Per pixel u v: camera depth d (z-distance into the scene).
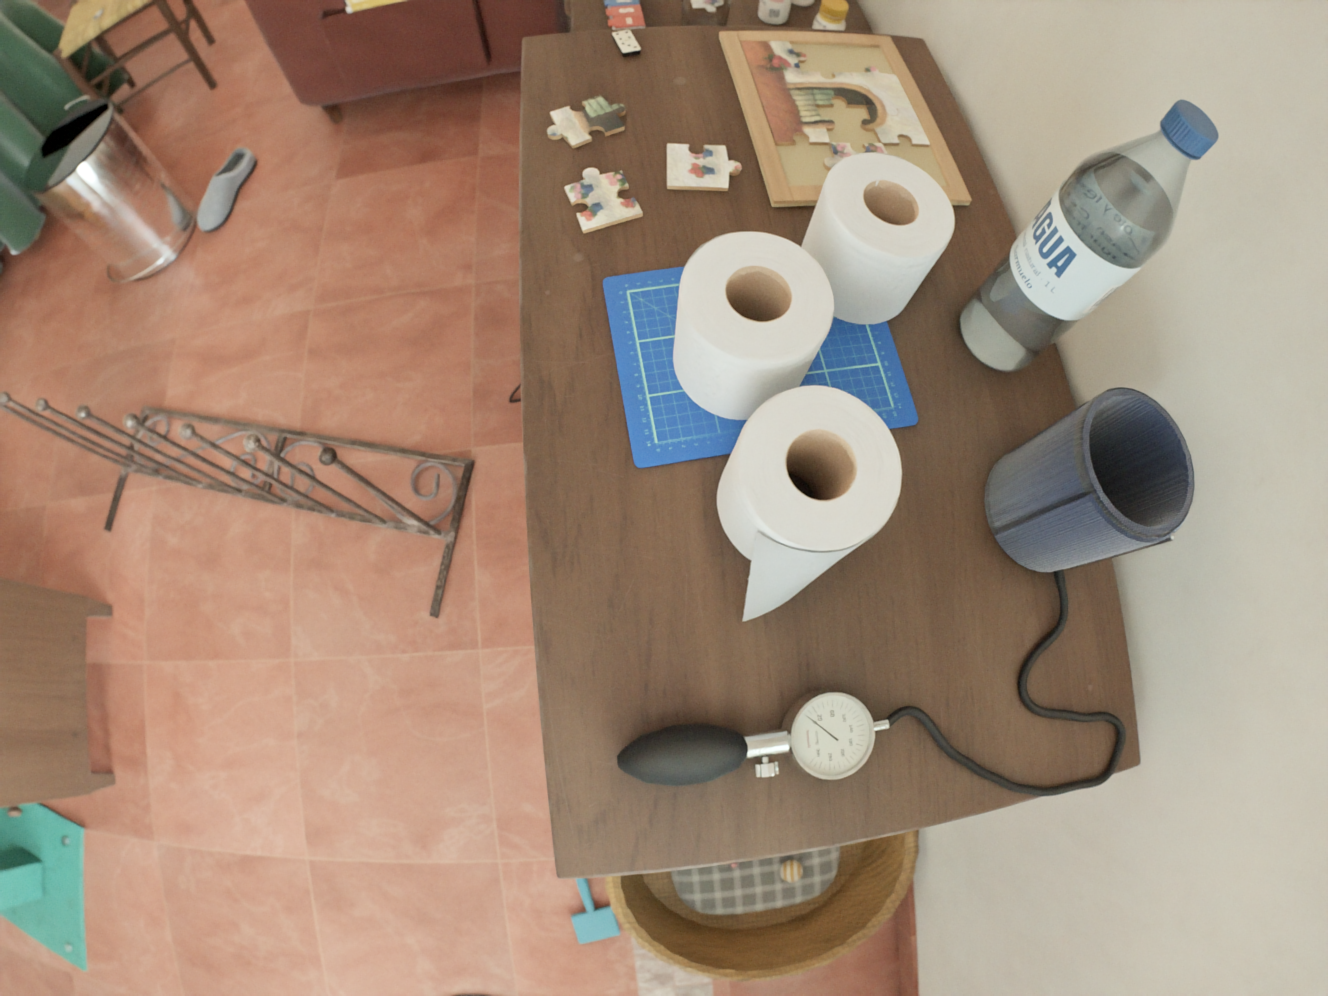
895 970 1.004
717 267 0.420
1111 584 0.474
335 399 1.271
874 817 0.427
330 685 1.124
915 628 0.463
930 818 0.427
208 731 1.088
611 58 0.609
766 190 0.562
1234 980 0.297
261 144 1.470
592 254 0.539
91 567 1.162
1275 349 0.306
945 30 0.627
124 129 1.054
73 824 0.998
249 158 1.406
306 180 1.429
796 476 0.491
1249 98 0.269
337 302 1.332
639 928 0.892
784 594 0.440
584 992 0.991
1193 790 0.393
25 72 1.067
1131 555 0.484
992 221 0.564
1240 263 0.323
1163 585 0.443
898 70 0.607
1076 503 0.369
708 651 0.457
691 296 0.413
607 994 0.991
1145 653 0.466
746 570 0.472
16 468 1.217
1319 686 0.278
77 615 1.017
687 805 0.429
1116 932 0.461
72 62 1.140
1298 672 0.298
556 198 0.555
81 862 0.979
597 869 0.416
